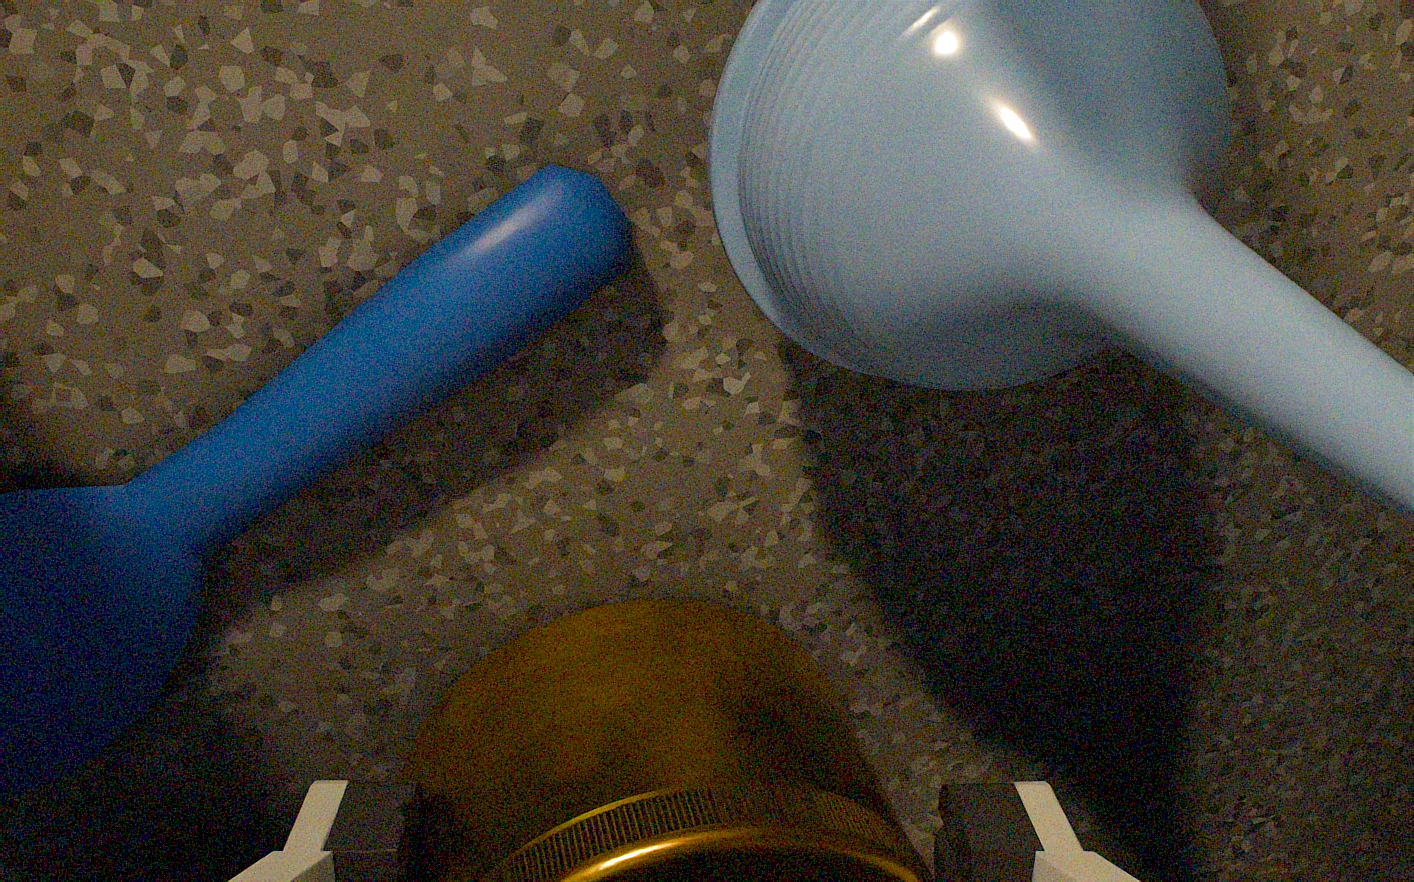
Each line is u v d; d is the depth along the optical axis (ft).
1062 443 0.641
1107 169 0.347
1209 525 0.692
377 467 0.560
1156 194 0.337
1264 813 0.829
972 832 0.540
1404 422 0.252
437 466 0.567
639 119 0.511
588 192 0.490
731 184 0.436
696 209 0.535
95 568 0.535
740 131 0.426
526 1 0.479
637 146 0.516
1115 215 0.336
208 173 0.483
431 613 0.605
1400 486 0.250
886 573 0.656
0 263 0.482
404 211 0.507
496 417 0.562
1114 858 0.817
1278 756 0.804
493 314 0.497
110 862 0.634
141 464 0.535
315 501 0.562
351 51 0.473
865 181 0.380
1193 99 0.380
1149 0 0.377
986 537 0.660
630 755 0.526
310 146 0.487
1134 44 0.369
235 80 0.469
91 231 0.484
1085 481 0.657
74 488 0.519
